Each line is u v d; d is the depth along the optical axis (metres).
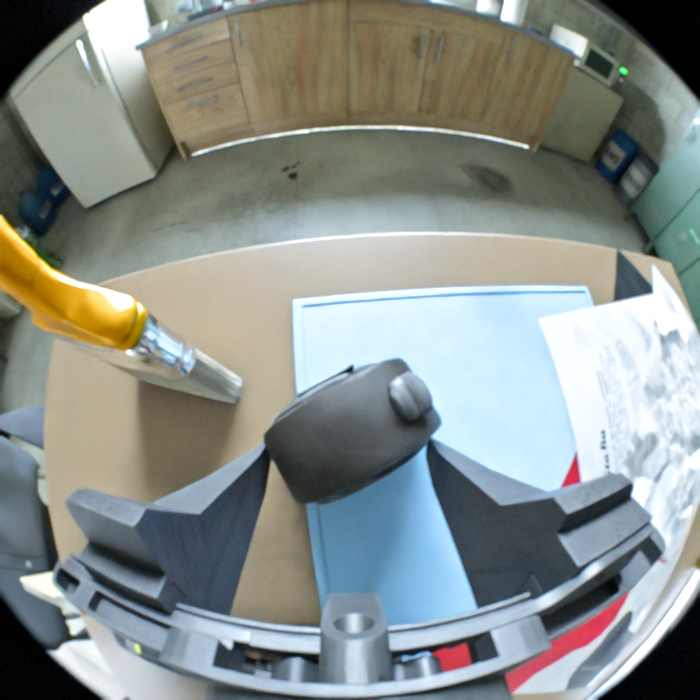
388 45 0.837
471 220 1.153
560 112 1.107
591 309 0.180
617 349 0.169
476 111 1.201
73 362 0.167
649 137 0.857
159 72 0.718
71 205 1.341
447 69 0.951
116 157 1.008
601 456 0.142
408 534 0.135
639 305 0.186
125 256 1.107
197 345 0.172
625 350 0.170
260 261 0.192
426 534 0.135
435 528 0.136
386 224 1.129
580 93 0.889
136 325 0.073
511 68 0.854
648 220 1.039
